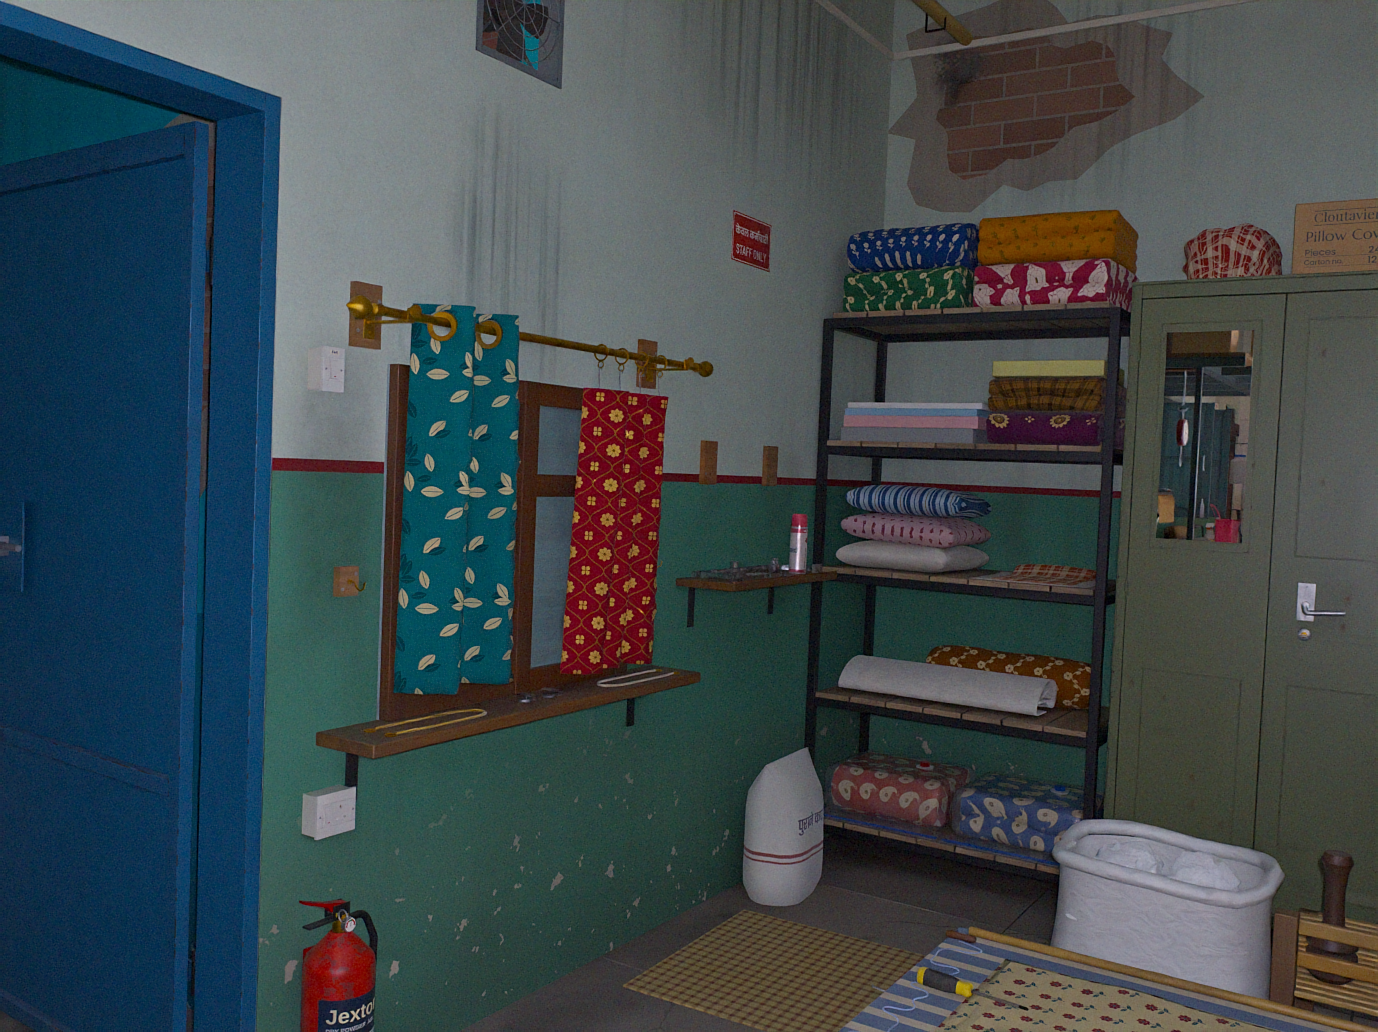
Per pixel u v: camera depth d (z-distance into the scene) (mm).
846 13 4168
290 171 2250
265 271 2218
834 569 4110
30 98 3177
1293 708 3340
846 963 3242
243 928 2258
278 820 2309
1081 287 3688
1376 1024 3013
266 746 2276
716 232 3530
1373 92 3652
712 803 3694
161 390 2365
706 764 3651
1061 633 4184
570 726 3069
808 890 3737
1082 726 3737
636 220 3189
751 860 3668
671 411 3382
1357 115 3676
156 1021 2393
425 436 2427
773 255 3827
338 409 2378
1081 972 2231
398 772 2569
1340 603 3274
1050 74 4185
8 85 3236
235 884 2268
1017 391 3806
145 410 2398
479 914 2814
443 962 2720
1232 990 2335
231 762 2271
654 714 3394
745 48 3611
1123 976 2221
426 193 2545
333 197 2338
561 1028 2812
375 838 2524
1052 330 4156
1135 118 4031
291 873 2343
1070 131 4149
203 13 2079
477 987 2823
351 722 2451
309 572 2339
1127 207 4049
